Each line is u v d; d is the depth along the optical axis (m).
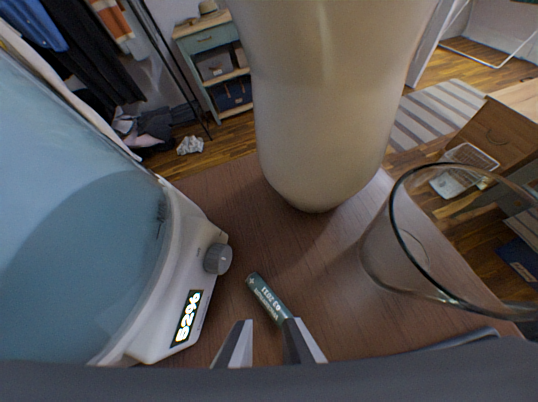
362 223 0.165
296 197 0.127
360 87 0.064
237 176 0.225
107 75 1.017
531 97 0.734
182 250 0.114
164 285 0.101
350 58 0.054
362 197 0.179
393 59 0.057
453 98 1.425
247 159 0.238
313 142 0.085
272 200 0.197
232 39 1.230
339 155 0.089
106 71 1.005
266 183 0.211
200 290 0.123
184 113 1.480
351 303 0.133
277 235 0.174
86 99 1.225
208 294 0.136
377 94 0.068
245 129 1.676
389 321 0.123
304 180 0.108
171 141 1.710
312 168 0.098
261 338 0.131
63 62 0.894
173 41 1.411
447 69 1.682
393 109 0.081
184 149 1.596
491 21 1.734
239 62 1.421
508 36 1.649
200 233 0.121
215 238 0.141
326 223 0.171
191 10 1.288
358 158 0.093
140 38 1.151
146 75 1.547
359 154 0.091
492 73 1.541
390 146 1.264
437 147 1.190
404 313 0.123
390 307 0.127
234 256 0.170
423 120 1.344
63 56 0.882
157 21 1.278
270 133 0.097
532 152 0.701
